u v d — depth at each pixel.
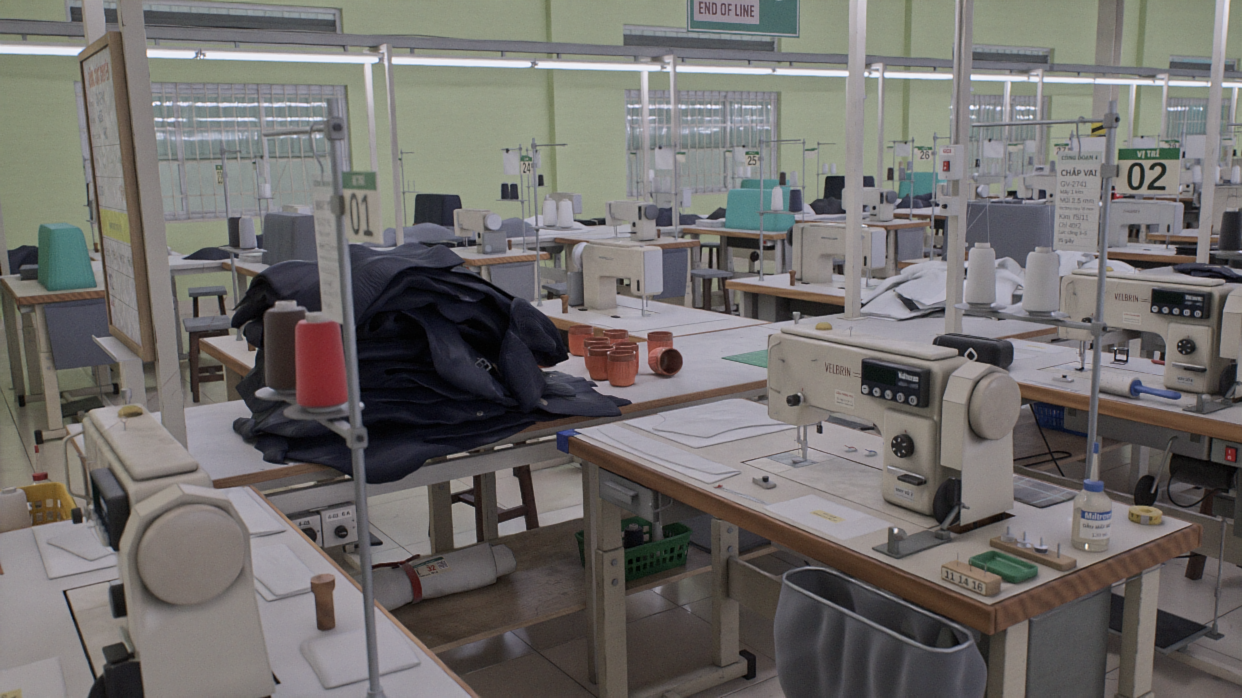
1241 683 2.627
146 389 6.488
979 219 5.529
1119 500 3.073
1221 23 4.978
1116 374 2.622
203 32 6.704
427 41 7.539
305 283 2.360
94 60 2.220
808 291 4.902
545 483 4.458
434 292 2.393
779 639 1.650
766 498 1.915
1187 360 2.622
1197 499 3.911
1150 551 1.652
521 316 2.511
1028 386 2.765
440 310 2.356
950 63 10.629
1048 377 2.843
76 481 4.641
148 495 1.193
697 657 2.899
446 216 8.622
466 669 2.862
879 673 1.478
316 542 2.232
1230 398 2.572
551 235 8.146
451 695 1.243
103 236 2.422
